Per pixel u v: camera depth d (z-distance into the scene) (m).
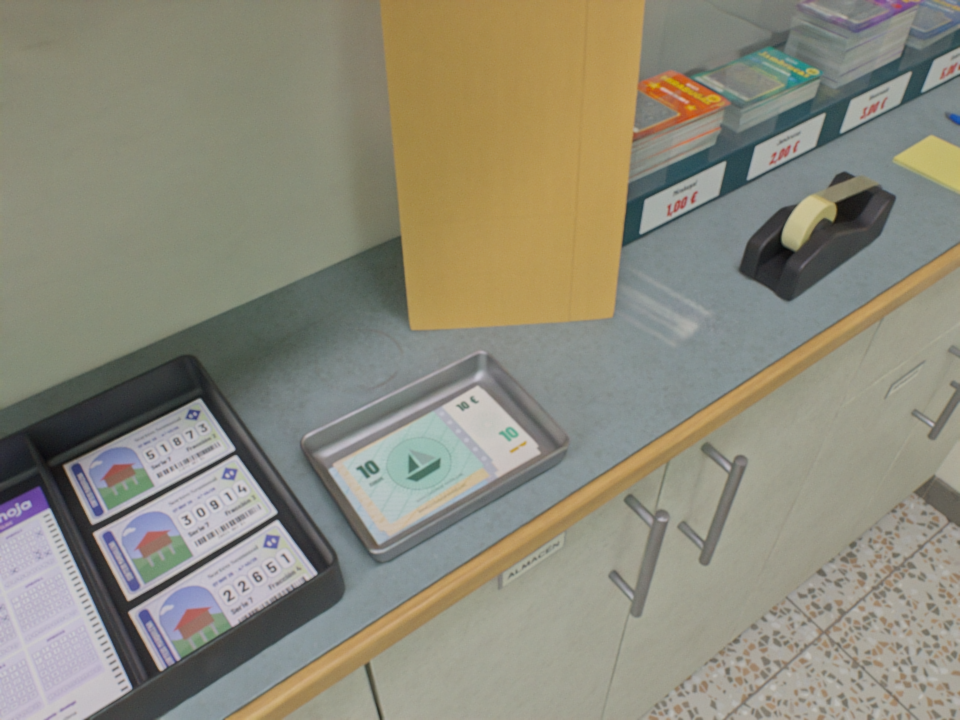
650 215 0.788
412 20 0.555
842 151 0.907
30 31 0.517
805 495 1.069
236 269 0.721
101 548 0.565
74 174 0.587
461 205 0.642
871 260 0.777
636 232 0.792
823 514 1.205
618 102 0.598
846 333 0.719
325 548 0.525
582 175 0.633
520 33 0.565
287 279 0.763
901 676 1.407
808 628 1.469
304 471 0.615
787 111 0.862
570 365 0.687
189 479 0.606
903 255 0.782
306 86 0.656
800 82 0.845
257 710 0.493
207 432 0.636
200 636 0.521
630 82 0.590
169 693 0.479
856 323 0.721
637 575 0.841
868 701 1.378
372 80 0.689
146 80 0.578
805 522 1.165
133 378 0.621
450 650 0.661
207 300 0.722
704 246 0.795
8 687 0.500
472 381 0.670
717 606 1.147
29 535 0.574
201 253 0.690
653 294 0.748
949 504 1.600
